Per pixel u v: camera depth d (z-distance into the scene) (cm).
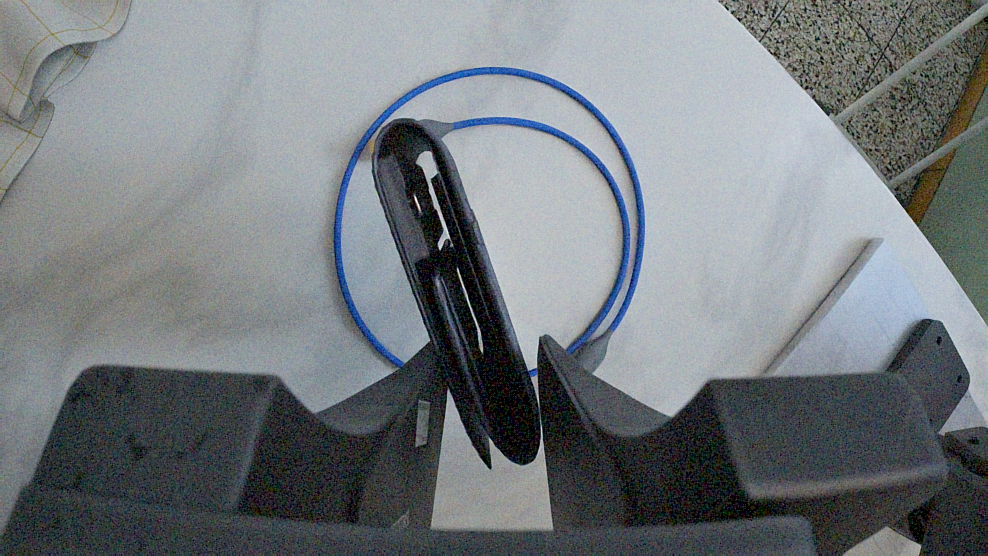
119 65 25.2
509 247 29.2
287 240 27.3
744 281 31.7
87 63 24.8
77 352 25.6
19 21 20.2
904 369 32.0
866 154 133.5
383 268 28.2
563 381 11.1
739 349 31.9
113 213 25.6
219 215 26.6
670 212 30.6
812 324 31.8
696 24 30.3
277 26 26.5
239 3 26.1
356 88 27.4
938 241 120.1
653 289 30.7
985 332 36.0
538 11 28.7
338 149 27.5
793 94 31.6
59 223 25.1
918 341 32.1
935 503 22.7
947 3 137.3
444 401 14.6
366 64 27.4
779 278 32.1
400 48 27.7
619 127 29.9
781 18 127.0
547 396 13.4
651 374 31.0
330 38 27.0
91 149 25.2
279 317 27.5
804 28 128.3
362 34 27.3
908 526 26.0
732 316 31.7
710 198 31.0
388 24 27.5
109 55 25.0
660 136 30.3
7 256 24.6
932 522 22.6
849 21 130.8
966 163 124.9
